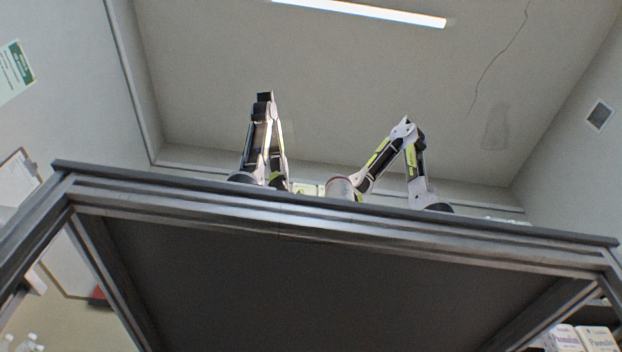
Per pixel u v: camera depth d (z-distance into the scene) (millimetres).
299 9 2300
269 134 891
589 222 2314
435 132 2911
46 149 1645
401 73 2570
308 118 2887
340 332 927
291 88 2705
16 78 1421
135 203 536
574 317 1938
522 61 2452
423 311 824
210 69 2629
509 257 581
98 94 2026
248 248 683
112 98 2180
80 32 1808
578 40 2325
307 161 3184
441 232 591
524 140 2915
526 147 2963
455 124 2846
